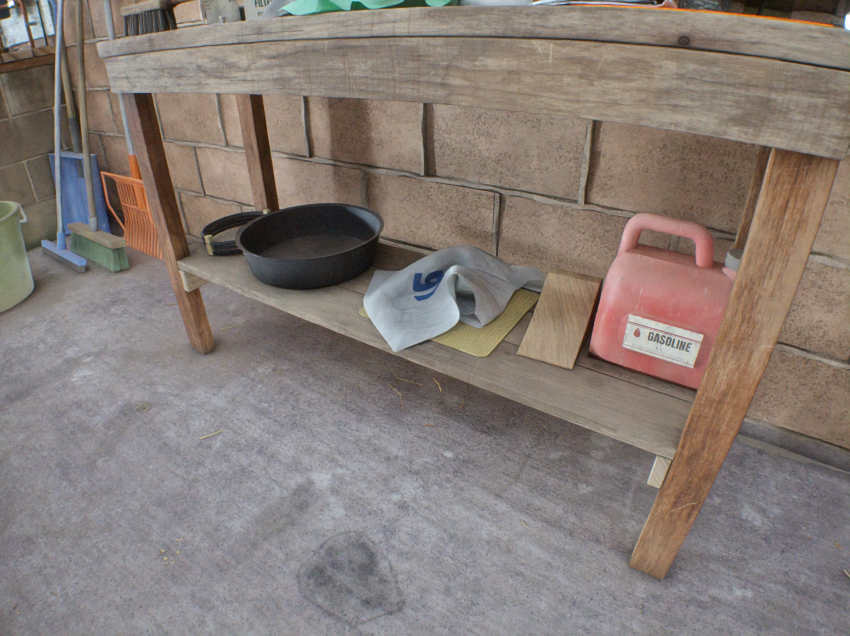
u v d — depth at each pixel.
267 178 1.413
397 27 0.597
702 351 0.719
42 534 0.869
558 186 1.063
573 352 0.841
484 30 0.540
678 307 0.717
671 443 0.674
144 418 1.168
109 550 0.851
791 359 0.929
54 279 1.852
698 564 0.807
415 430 1.130
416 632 0.738
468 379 0.834
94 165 1.990
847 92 0.368
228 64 0.783
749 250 0.499
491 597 0.785
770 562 0.792
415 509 0.945
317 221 1.320
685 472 0.669
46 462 1.033
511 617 0.753
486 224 1.209
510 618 0.752
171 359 1.379
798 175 0.439
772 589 0.747
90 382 1.288
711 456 0.633
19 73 1.873
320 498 0.970
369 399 1.224
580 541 0.869
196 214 1.935
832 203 0.772
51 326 1.544
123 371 1.331
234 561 0.846
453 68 0.576
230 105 1.533
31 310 1.641
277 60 0.721
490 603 0.776
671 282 0.722
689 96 0.450
